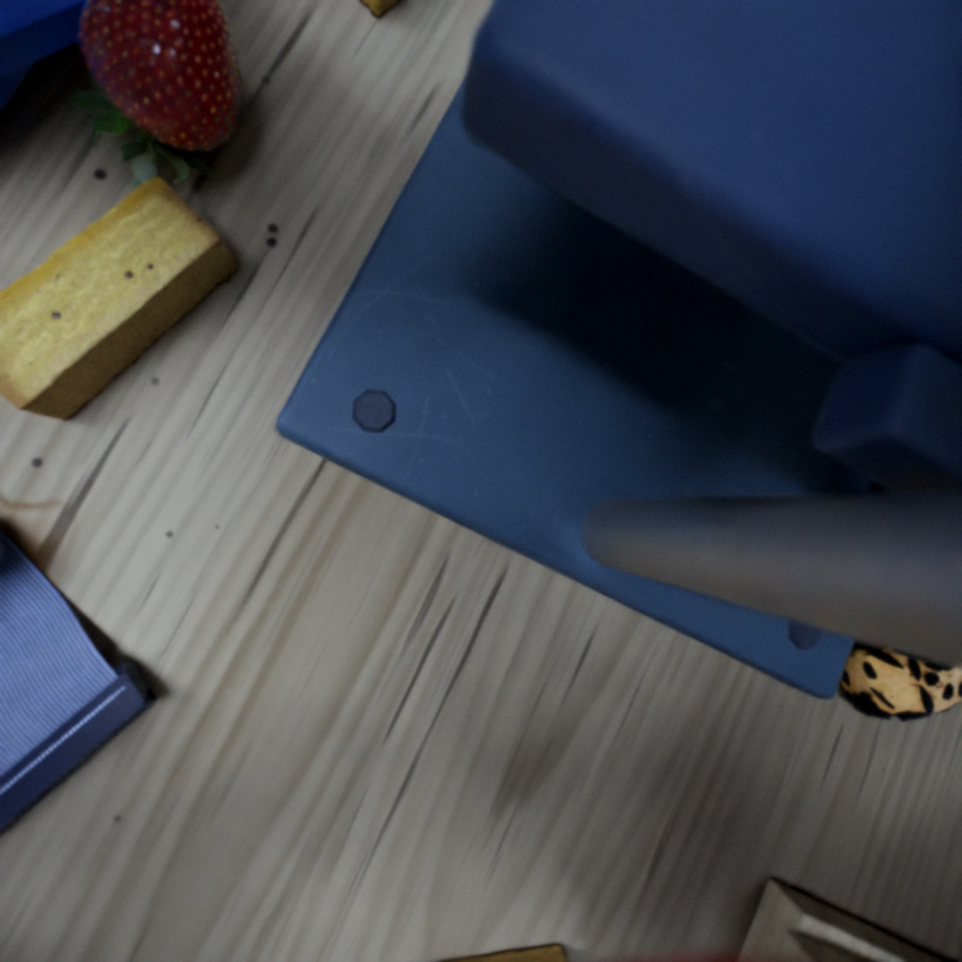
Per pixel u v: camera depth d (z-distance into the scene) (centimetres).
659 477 16.4
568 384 16.1
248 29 17.6
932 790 20.5
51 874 14.9
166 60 12.8
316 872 16.2
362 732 16.8
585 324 16.3
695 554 9.9
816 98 6.7
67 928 14.9
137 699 14.6
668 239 7.5
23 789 14.0
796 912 17.5
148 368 16.3
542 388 15.9
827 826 19.6
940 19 7.1
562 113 6.3
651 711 18.6
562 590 18.3
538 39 6.0
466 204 15.9
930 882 20.2
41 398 14.1
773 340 17.5
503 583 17.9
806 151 6.6
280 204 17.4
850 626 6.8
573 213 16.5
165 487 16.2
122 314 14.5
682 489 16.6
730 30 6.5
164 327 16.2
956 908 20.4
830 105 6.7
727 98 6.4
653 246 7.8
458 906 16.9
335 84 18.0
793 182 6.5
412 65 18.6
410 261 15.4
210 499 16.4
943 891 20.3
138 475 16.1
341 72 18.1
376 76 18.3
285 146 17.6
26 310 14.0
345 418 14.8
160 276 14.7
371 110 18.2
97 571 15.7
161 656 15.8
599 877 17.9
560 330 16.2
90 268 14.4
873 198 6.7
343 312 15.0
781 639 16.8
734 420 17.1
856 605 6.5
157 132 14.1
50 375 14.0
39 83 16.3
